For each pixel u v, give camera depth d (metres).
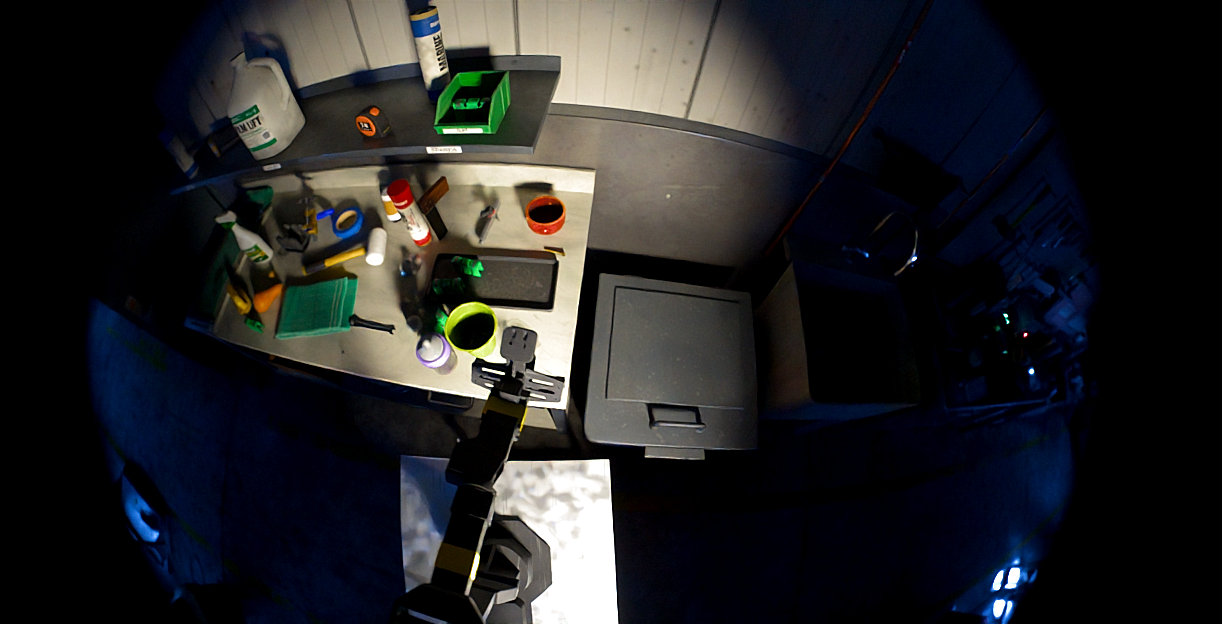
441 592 0.279
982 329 0.900
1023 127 0.383
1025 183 0.510
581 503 0.703
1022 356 0.983
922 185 0.688
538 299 0.912
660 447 1.001
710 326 1.159
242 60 0.354
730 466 1.620
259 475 1.349
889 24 0.397
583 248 0.988
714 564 1.414
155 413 1.284
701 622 1.282
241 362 1.358
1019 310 0.975
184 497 1.115
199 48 0.356
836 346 1.310
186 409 1.383
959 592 1.143
